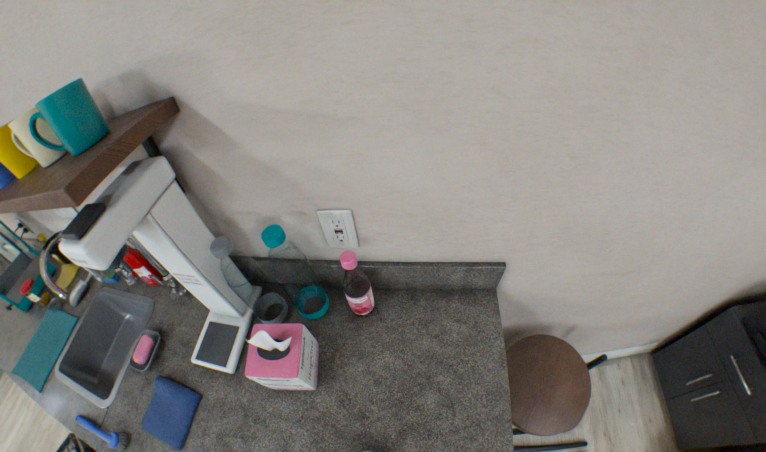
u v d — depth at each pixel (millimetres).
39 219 737
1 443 844
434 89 341
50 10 222
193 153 450
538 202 463
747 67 193
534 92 321
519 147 388
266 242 462
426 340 596
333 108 376
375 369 561
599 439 927
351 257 516
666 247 507
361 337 616
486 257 595
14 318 669
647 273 594
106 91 346
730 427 523
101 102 362
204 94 362
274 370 457
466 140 393
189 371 567
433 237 562
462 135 388
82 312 694
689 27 194
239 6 268
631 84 276
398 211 517
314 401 520
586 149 368
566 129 351
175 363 581
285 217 560
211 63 325
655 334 967
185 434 452
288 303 694
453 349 573
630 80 272
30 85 314
